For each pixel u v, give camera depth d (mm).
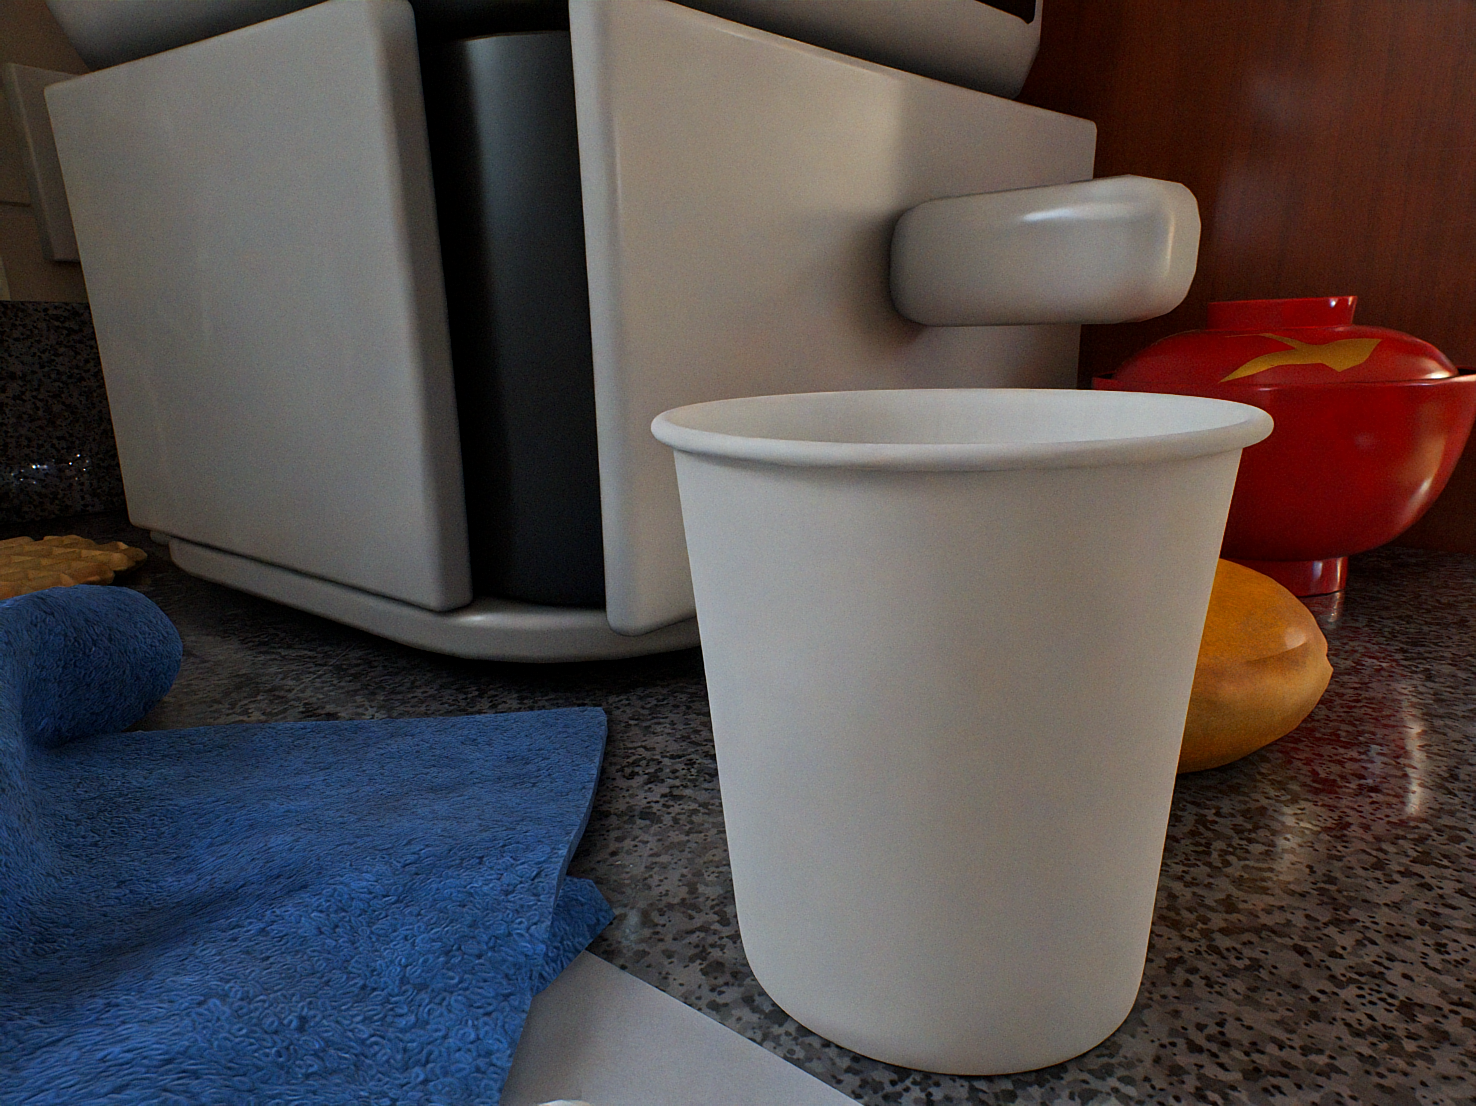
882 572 115
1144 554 117
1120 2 445
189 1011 121
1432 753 230
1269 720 207
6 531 484
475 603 273
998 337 349
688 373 239
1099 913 132
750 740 136
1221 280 438
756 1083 133
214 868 170
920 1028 133
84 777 209
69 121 340
